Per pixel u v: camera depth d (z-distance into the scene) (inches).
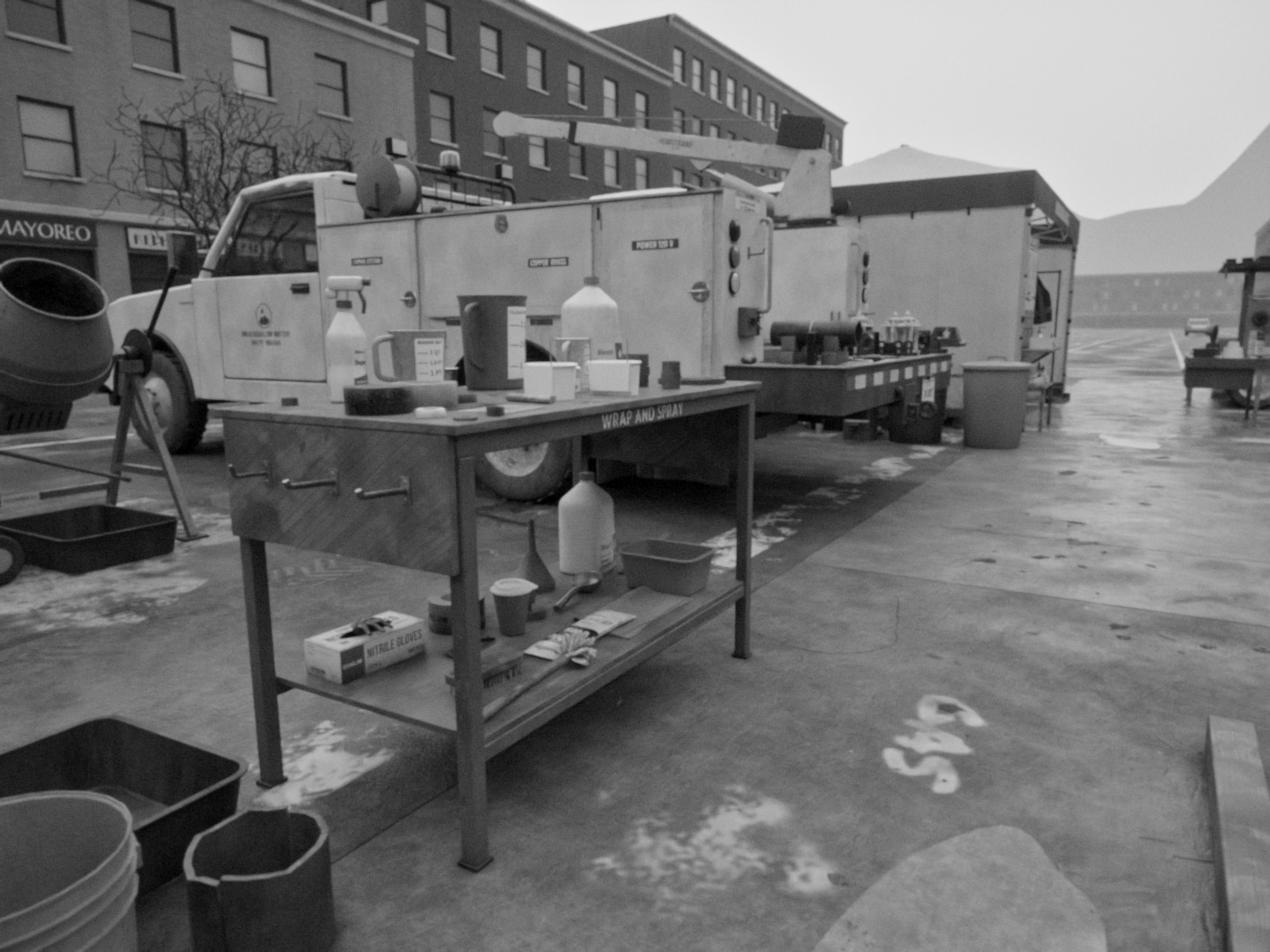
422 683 72.49
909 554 149.51
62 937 37.94
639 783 74.89
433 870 63.00
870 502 193.67
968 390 279.25
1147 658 102.49
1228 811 63.70
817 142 225.37
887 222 330.56
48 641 109.49
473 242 186.85
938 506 189.10
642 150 241.02
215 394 253.12
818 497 199.55
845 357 164.87
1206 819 69.10
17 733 84.60
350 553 63.44
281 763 75.15
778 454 266.73
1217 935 55.97
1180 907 58.68
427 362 78.55
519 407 67.59
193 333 254.03
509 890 60.72
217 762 67.98
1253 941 50.30
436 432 57.19
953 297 322.70
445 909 58.77
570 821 69.17
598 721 86.68
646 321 168.32
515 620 82.99
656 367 168.75
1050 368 474.27
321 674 73.63
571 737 83.33
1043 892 60.21
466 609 59.53
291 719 87.40
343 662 72.16
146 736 72.26
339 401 72.77
